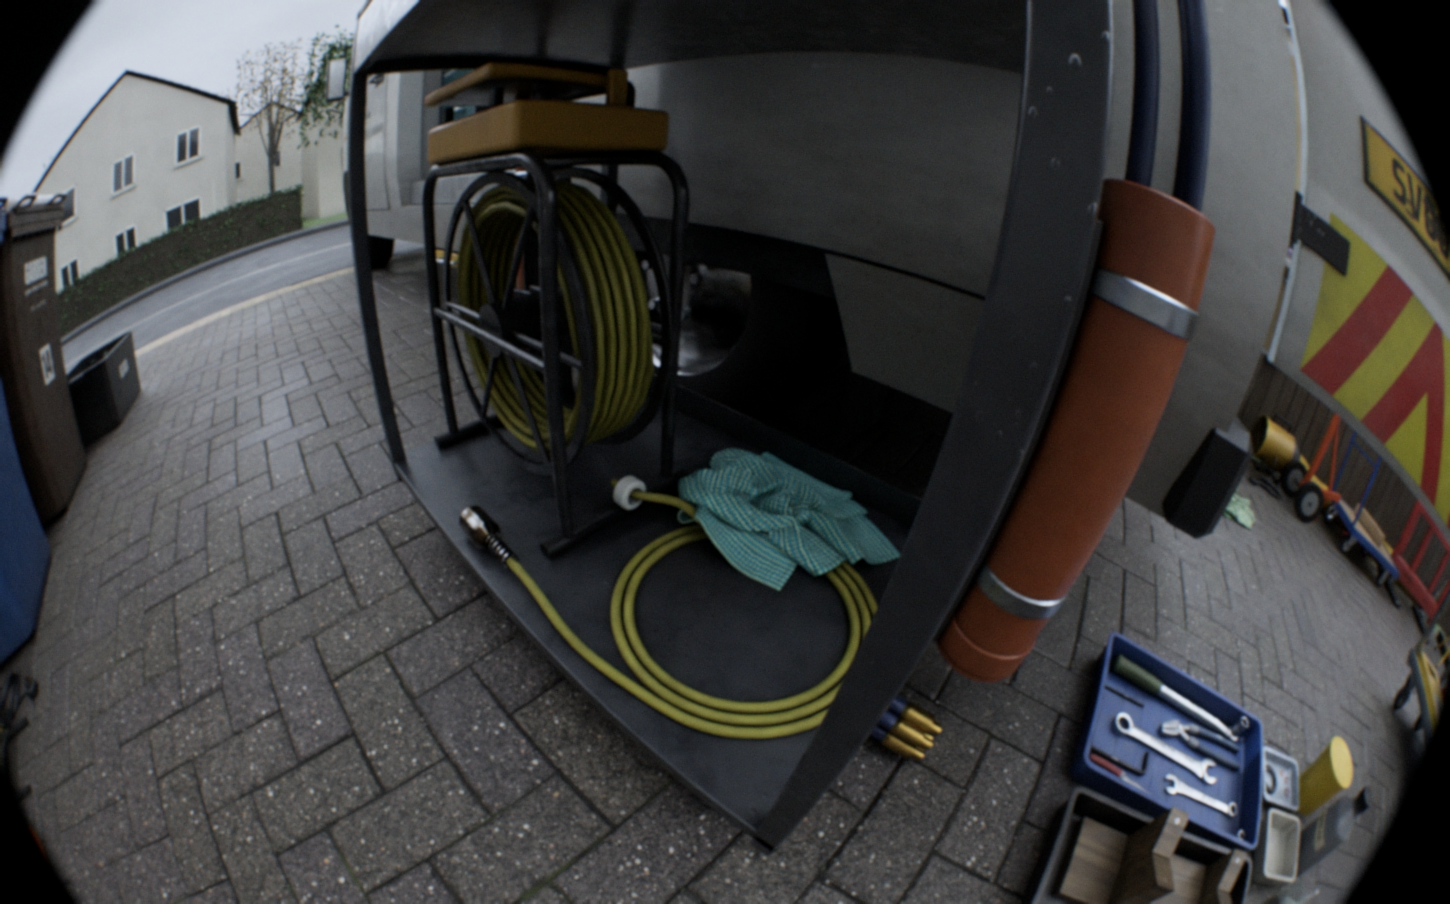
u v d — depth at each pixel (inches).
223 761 13.56
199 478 31.74
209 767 12.77
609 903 14.32
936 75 17.74
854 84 20.66
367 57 13.15
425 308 76.63
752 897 15.07
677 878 15.65
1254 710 18.10
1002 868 15.09
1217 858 9.54
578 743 20.77
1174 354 10.19
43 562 12.77
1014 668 18.24
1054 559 14.81
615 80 16.47
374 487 34.82
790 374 35.91
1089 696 22.95
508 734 20.50
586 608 20.65
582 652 18.16
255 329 70.80
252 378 51.14
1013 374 4.42
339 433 41.08
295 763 15.70
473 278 25.96
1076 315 12.13
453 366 55.45
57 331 17.99
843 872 15.95
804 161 24.83
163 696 14.30
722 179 29.02
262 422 41.51
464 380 28.46
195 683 16.32
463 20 12.80
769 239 30.99
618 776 19.61
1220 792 13.86
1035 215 3.63
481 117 15.27
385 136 65.75
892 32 13.52
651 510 26.69
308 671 20.30
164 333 76.39
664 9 14.18
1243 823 10.65
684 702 16.84
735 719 16.41
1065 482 13.75
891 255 24.49
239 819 11.49
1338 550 34.87
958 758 20.60
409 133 63.34
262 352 59.70
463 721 20.57
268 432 39.89
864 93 20.60
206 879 7.44
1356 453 36.65
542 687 23.11
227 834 10.40
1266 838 8.15
